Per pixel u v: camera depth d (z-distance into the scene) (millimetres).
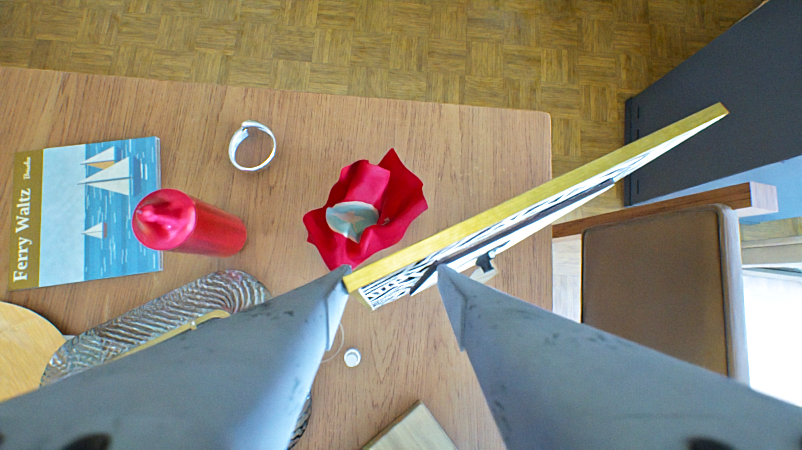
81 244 399
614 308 410
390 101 452
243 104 444
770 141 774
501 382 61
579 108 1285
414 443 365
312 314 81
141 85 444
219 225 335
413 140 443
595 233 464
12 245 397
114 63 1255
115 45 1268
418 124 448
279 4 1320
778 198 957
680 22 1366
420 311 406
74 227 403
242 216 419
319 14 1318
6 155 423
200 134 435
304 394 71
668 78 1102
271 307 81
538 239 426
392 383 391
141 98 441
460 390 392
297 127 441
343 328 400
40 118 432
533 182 439
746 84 846
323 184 429
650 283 369
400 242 420
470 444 383
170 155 429
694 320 318
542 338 62
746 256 980
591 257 462
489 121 452
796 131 725
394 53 1300
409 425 368
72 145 427
